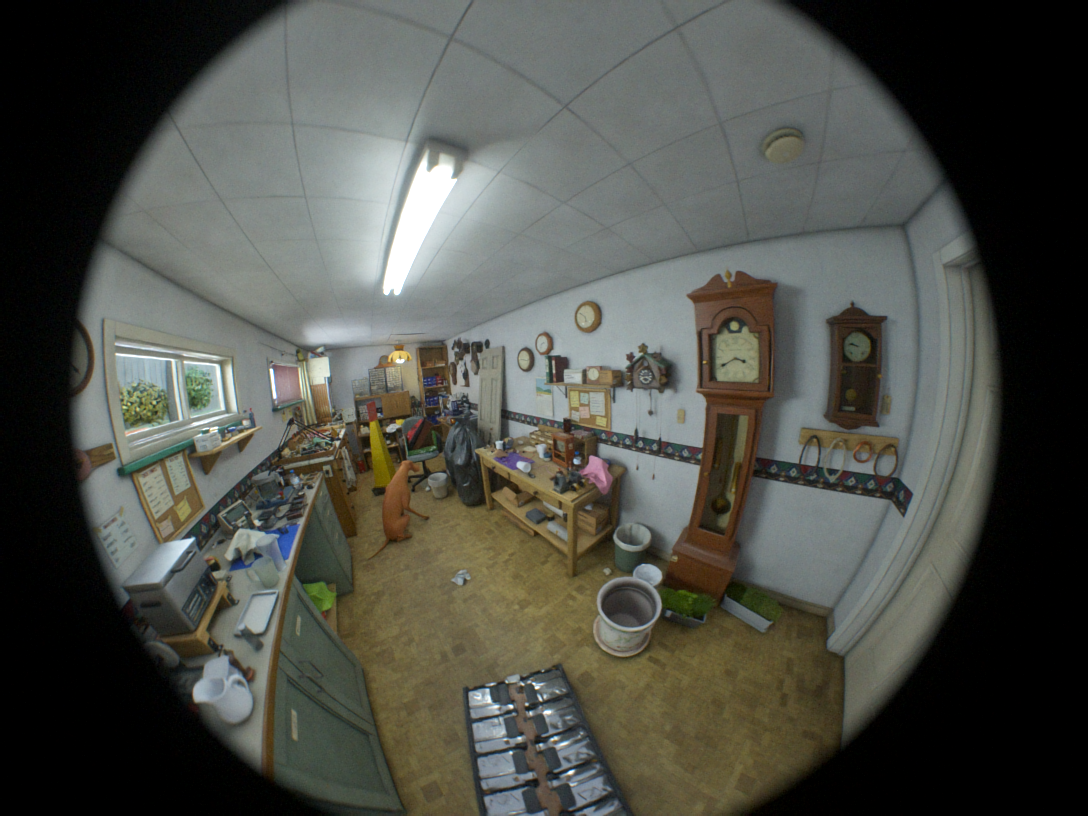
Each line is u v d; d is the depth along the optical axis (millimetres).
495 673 786
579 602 1257
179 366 469
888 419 424
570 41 169
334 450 1862
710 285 915
